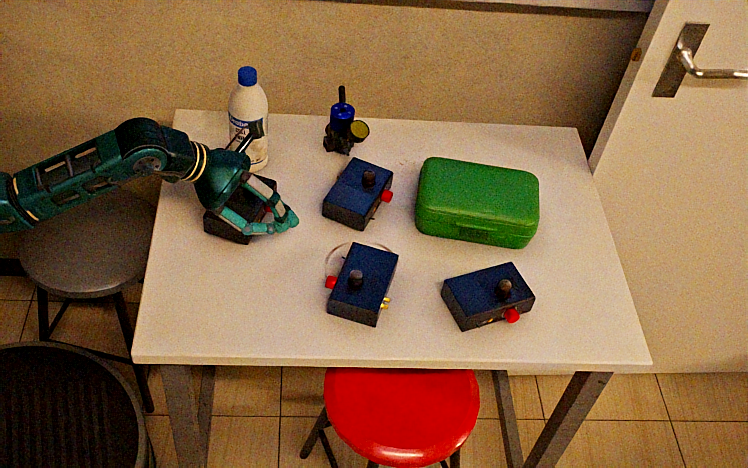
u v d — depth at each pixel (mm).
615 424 1997
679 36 1267
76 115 1723
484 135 1546
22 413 1602
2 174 1066
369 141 1503
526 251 1355
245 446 1866
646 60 1304
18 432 1575
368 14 1558
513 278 1257
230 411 1923
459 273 1309
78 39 1577
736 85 1359
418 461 1399
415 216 1344
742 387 2106
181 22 1556
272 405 1944
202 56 1618
